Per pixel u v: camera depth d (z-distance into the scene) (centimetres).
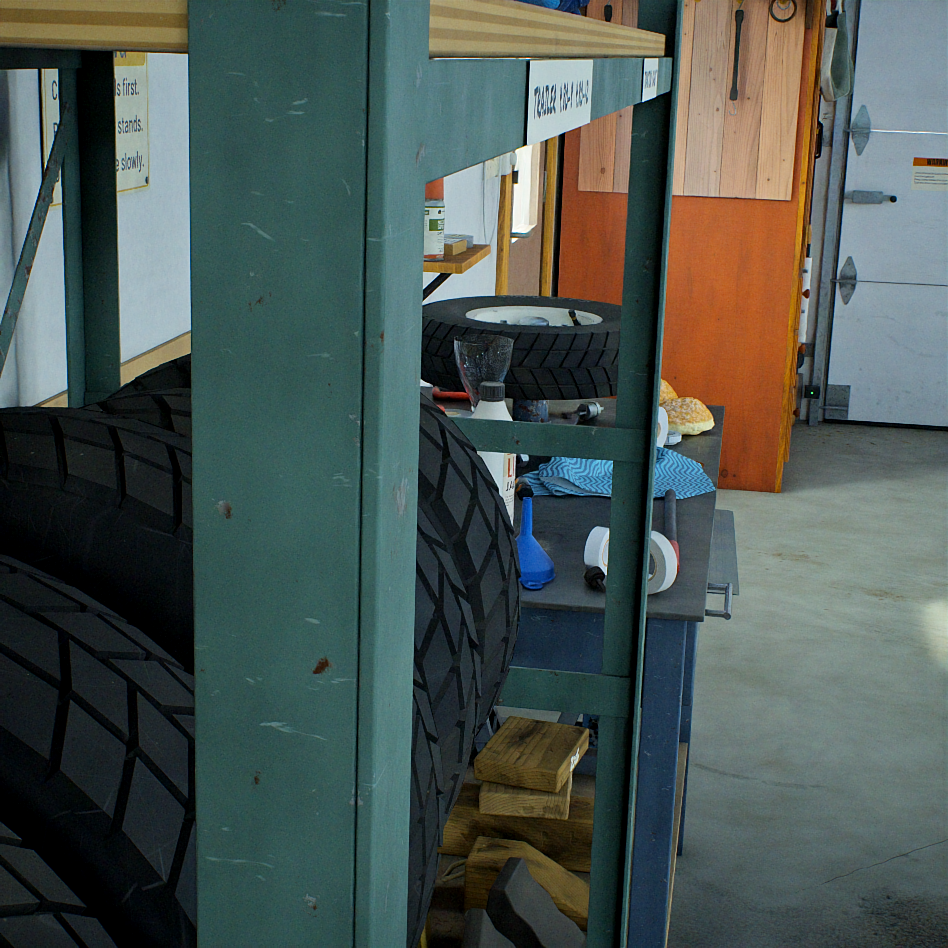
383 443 31.7
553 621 194.1
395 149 30.8
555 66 57.3
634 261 144.1
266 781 33.7
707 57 549.5
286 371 31.5
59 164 144.8
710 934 288.6
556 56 64.7
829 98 571.2
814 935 289.5
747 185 557.4
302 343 31.3
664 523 220.2
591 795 287.0
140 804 56.5
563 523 222.0
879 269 676.8
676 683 191.3
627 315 145.3
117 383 154.8
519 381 255.2
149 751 58.0
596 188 565.9
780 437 577.5
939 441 670.2
